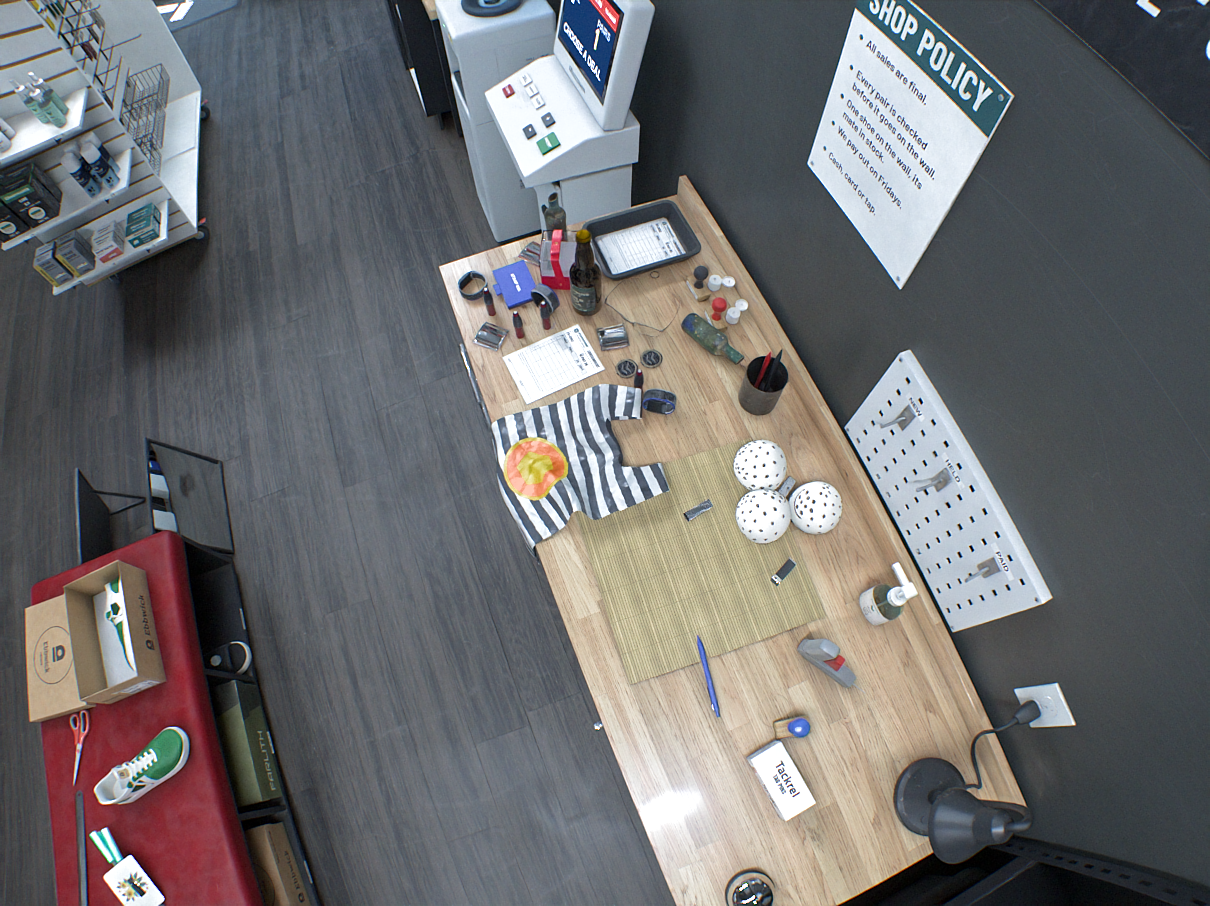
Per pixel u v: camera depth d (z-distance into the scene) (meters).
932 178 0.743
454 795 1.801
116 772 1.292
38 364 2.419
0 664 1.895
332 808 1.773
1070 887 0.866
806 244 1.112
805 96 0.930
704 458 1.246
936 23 0.619
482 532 2.123
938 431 0.906
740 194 1.277
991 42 0.563
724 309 1.308
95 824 1.336
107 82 2.354
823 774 1.023
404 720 1.886
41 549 2.078
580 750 1.857
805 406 1.283
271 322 2.463
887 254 0.896
